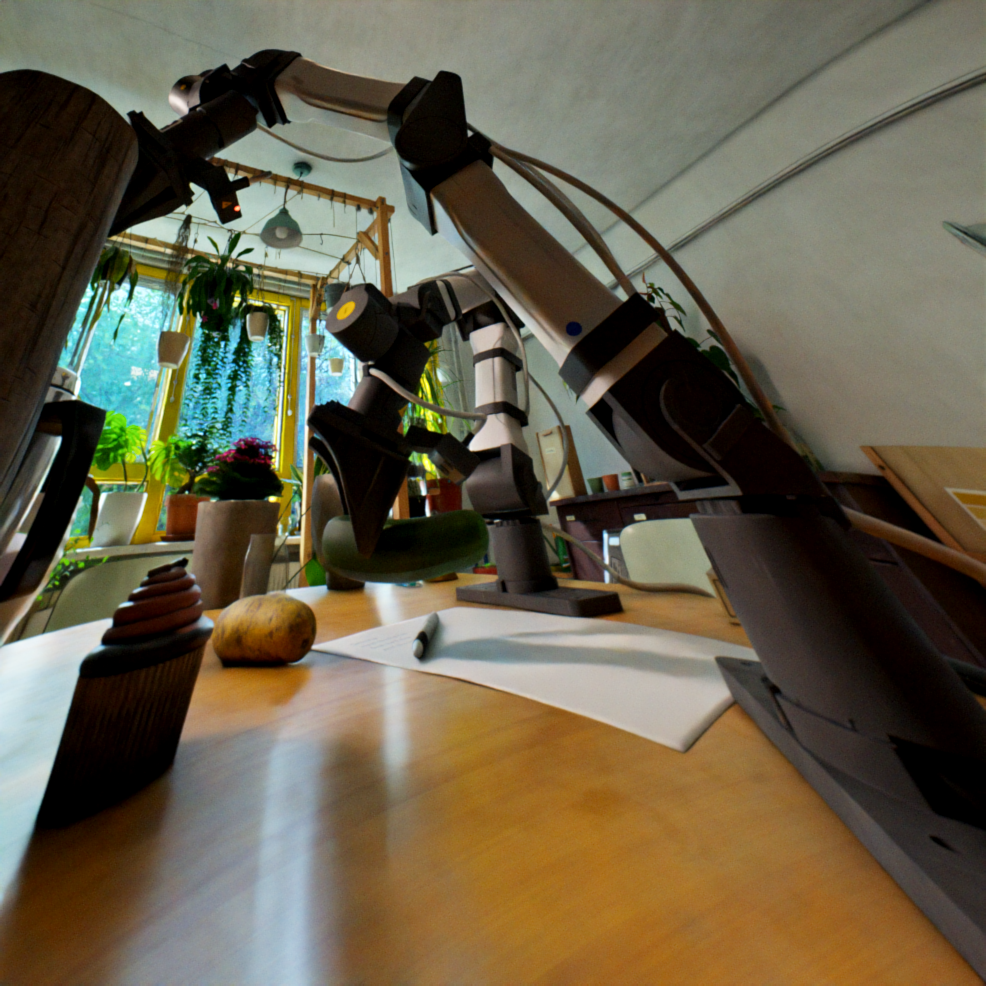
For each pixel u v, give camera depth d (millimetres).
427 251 3159
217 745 219
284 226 2067
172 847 166
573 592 419
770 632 186
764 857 152
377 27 1859
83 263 219
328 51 1932
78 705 209
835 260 1940
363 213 2790
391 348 470
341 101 479
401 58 1978
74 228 214
